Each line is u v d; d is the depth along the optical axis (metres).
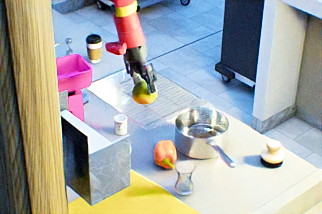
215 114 2.245
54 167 1.374
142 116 2.359
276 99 3.741
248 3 3.782
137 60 1.986
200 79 4.301
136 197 1.999
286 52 3.598
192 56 4.549
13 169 1.277
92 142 1.558
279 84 3.693
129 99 2.449
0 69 1.154
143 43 1.982
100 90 2.497
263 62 3.566
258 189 2.043
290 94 3.819
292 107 3.906
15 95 1.198
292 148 3.705
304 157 3.640
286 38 3.538
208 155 2.147
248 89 4.209
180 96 2.471
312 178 2.091
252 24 3.819
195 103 2.396
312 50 3.646
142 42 1.978
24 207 1.339
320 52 3.608
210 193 2.024
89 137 1.574
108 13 5.081
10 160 1.262
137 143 2.228
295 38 3.597
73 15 5.044
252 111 4.004
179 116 2.222
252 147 2.218
